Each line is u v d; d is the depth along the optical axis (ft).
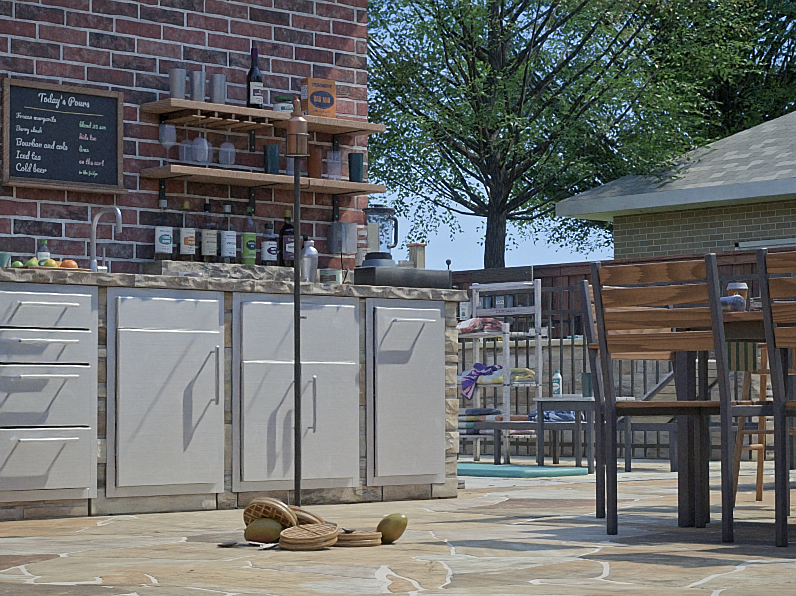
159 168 28.045
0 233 26.824
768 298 19.393
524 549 19.230
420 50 75.308
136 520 24.214
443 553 18.766
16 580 16.109
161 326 25.752
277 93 30.225
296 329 22.778
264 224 29.611
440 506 27.126
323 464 27.513
